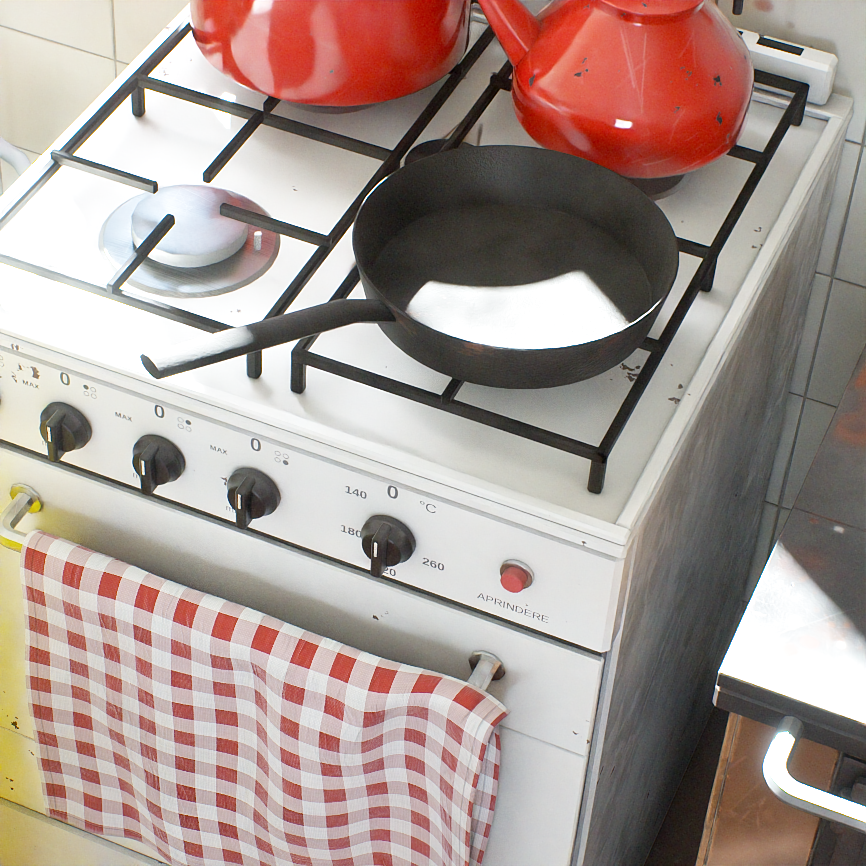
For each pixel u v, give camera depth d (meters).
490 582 1.635
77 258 1.748
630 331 1.580
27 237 1.763
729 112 1.769
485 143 1.887
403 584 1.690
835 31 1.938
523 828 1.807
